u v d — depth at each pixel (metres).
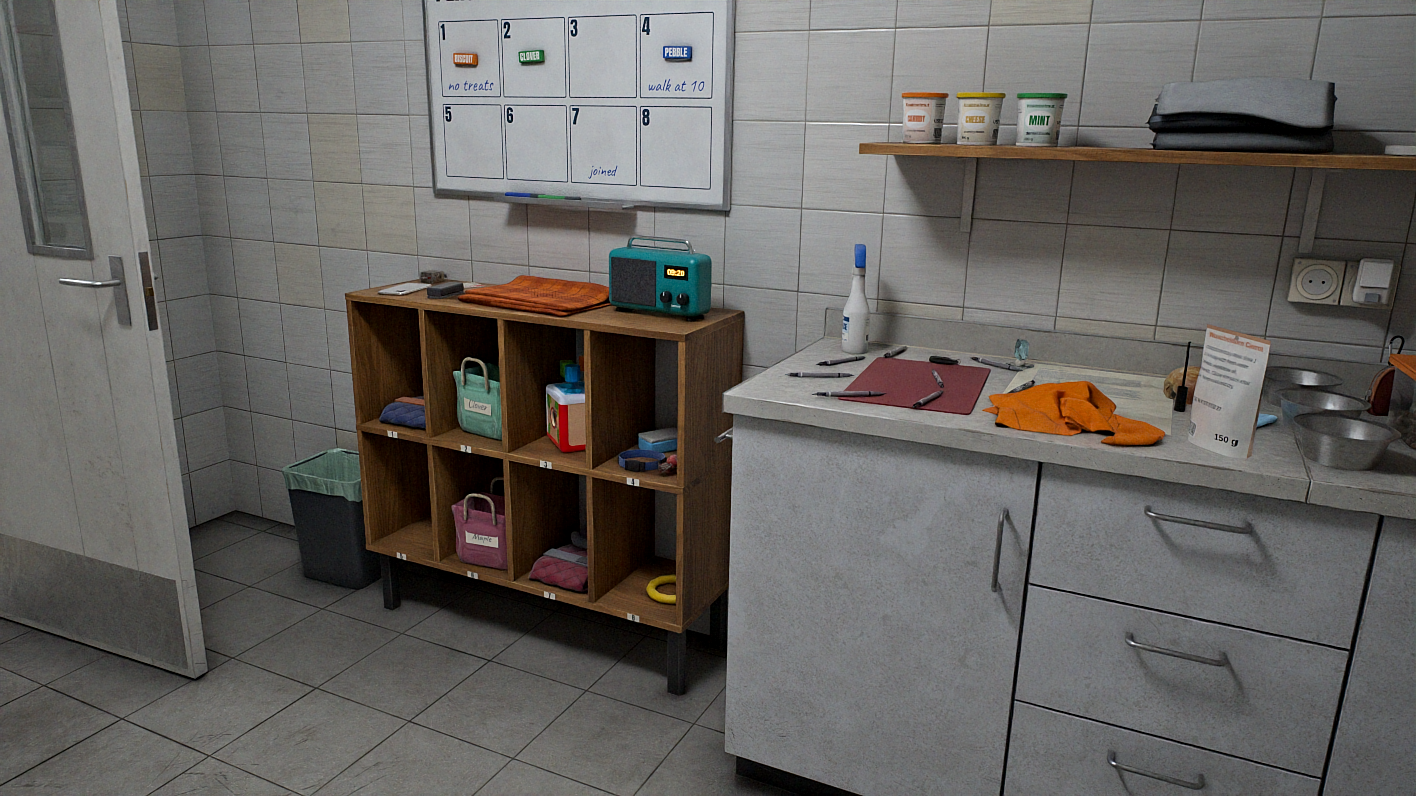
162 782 2.080
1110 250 2.022
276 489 3.383
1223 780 1.603
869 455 1.744
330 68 2.829
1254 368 1.479
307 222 3.015
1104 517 1.587
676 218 2.449
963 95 1.899
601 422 2.354
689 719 2.333
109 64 2.053
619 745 2.231
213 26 2.995
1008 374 2.004
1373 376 1.852
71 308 2.288
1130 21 1.908
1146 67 1.914
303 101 2.905
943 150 1.881
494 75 2.571
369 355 2.652
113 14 2.048
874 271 2.255
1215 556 1.526
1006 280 2.129
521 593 2.939
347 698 2.392
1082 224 2.034
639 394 2.509
